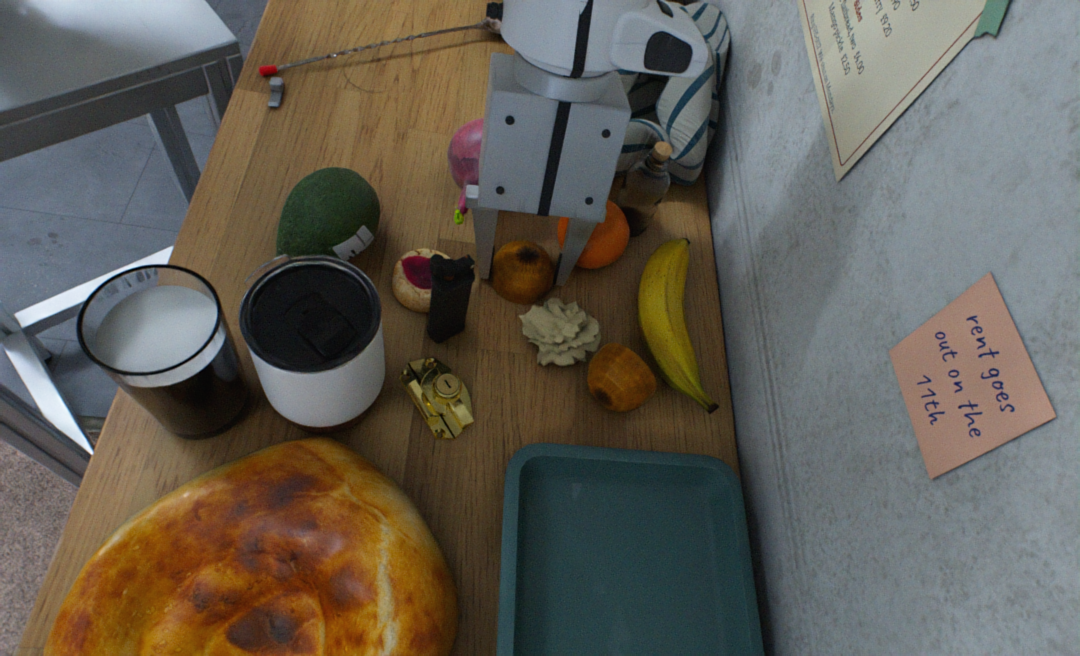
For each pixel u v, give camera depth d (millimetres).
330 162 582
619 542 471
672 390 547
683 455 487
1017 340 291
